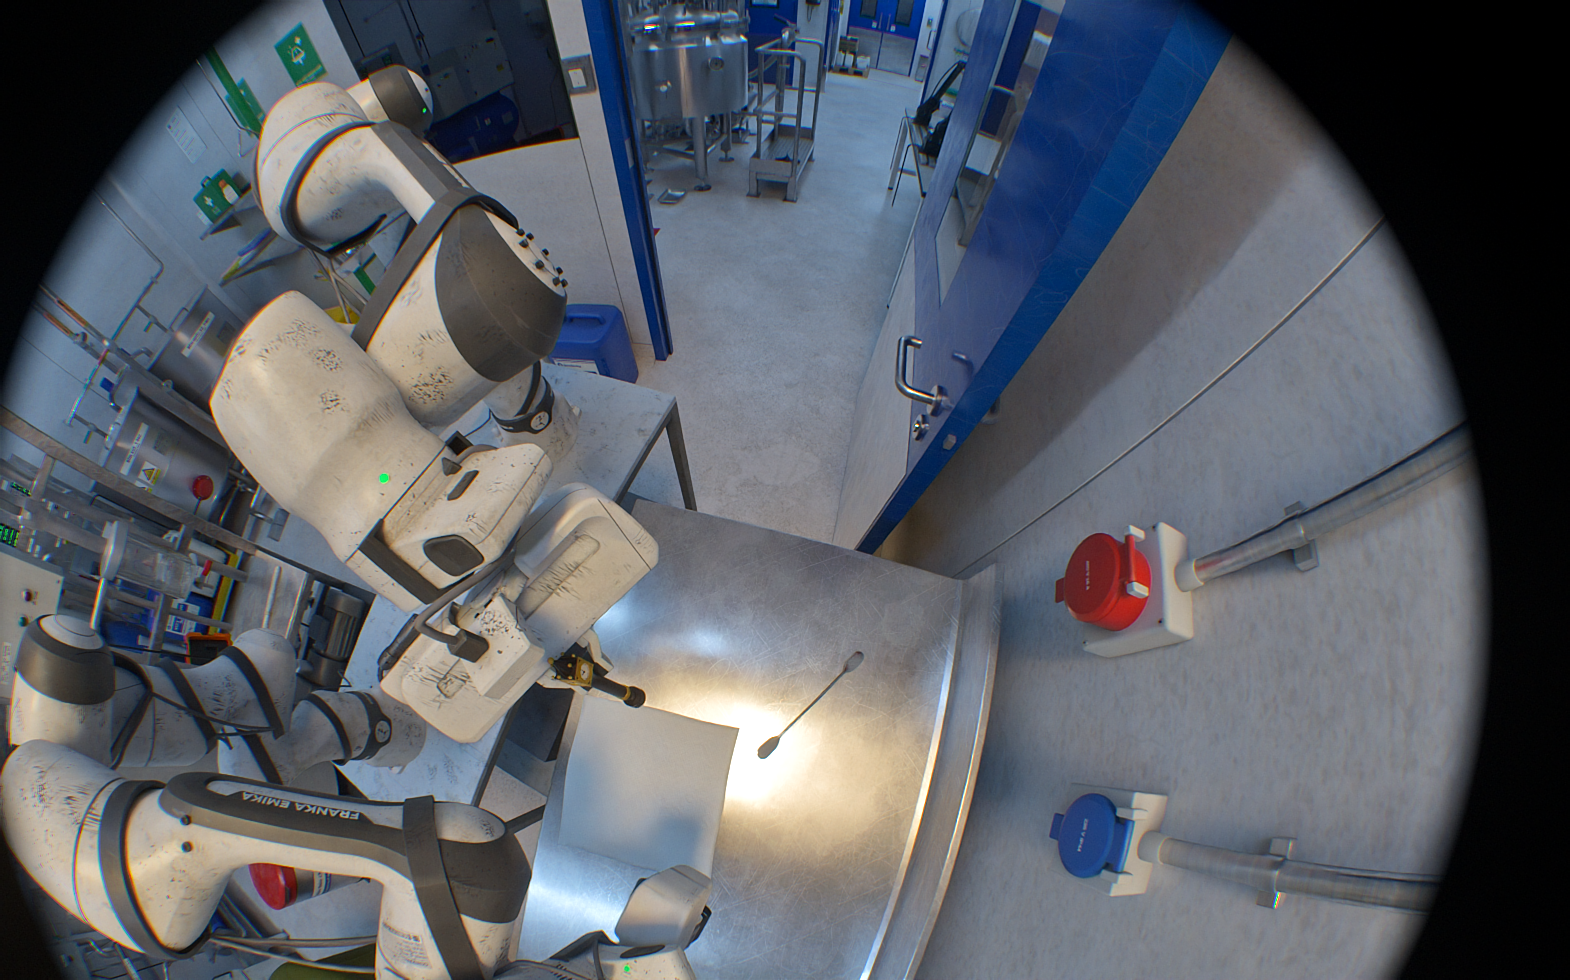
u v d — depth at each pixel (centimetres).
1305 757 10.3
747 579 63.9
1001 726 51.9
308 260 111.0
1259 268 11.0
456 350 18.0
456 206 14.4
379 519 15.9
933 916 43.3
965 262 49.6
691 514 66.4
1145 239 24.9
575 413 80.9
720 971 50.7
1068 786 35.0
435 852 18.8
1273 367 13.1
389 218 28.1
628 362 164.9
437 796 65.0
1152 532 26.3
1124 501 34.6
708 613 62.9
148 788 9.5
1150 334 28.2
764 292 193.8
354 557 16.4
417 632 22.6
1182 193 16.2
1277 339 11.9
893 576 63.8
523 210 105.7
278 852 13.3
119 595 42.6
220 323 99.3
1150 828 21.3
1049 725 41.5
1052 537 48.7
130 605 96.9
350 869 16.0
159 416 85.0
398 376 17.8
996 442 69.9
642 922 29.2
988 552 68.1
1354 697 7.4
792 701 59.9
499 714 27.0
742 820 56.2
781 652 61.5
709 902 53.4
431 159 13.5
